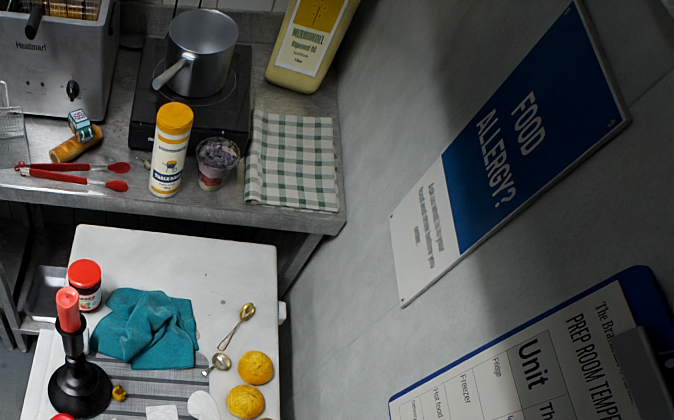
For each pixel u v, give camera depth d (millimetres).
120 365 841
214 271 932
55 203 986
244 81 992
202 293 910
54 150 949
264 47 1143
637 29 427
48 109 1002
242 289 915
